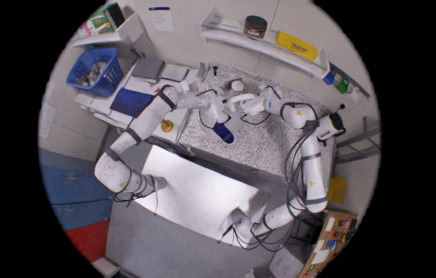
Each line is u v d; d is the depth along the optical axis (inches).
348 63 20.22
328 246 34.69
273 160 37.22
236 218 33.12
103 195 58.51
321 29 17.57
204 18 21.71
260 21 20.50
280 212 22.22
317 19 15.97
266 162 37.15
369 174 38.05
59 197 30.25
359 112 30.72
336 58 21.55
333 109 37.66
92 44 41.83
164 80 45.00
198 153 56.66
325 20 14.92
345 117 37.27
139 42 39.64
